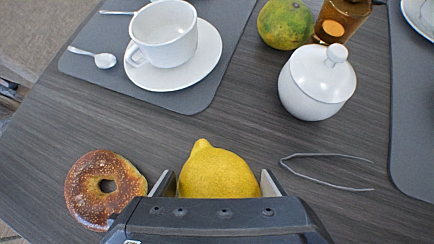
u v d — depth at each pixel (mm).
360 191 198
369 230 183
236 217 82
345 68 171
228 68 261
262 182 155
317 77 169
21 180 224
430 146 204
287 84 194
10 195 218
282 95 209
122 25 301
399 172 197
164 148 228
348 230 185
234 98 245
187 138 231
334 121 227
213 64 238
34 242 196
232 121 235
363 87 241
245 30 284
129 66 248
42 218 206
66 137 241
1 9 366
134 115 245
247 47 272
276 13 217
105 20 310
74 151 234
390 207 189
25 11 412
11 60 402
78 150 234
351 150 214
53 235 199
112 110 250
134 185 195
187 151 226
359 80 245
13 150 240
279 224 76
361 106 232
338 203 195
